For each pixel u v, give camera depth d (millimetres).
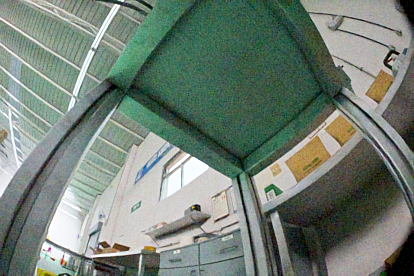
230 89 268
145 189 3821
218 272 586
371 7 545
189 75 257
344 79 416
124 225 3666
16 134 7381
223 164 321
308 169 762
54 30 4219
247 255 205
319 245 578
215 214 1609
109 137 7160
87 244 6195
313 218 648
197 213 1629
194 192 2213
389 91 211
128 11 4137
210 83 263
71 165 113
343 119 720
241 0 180
